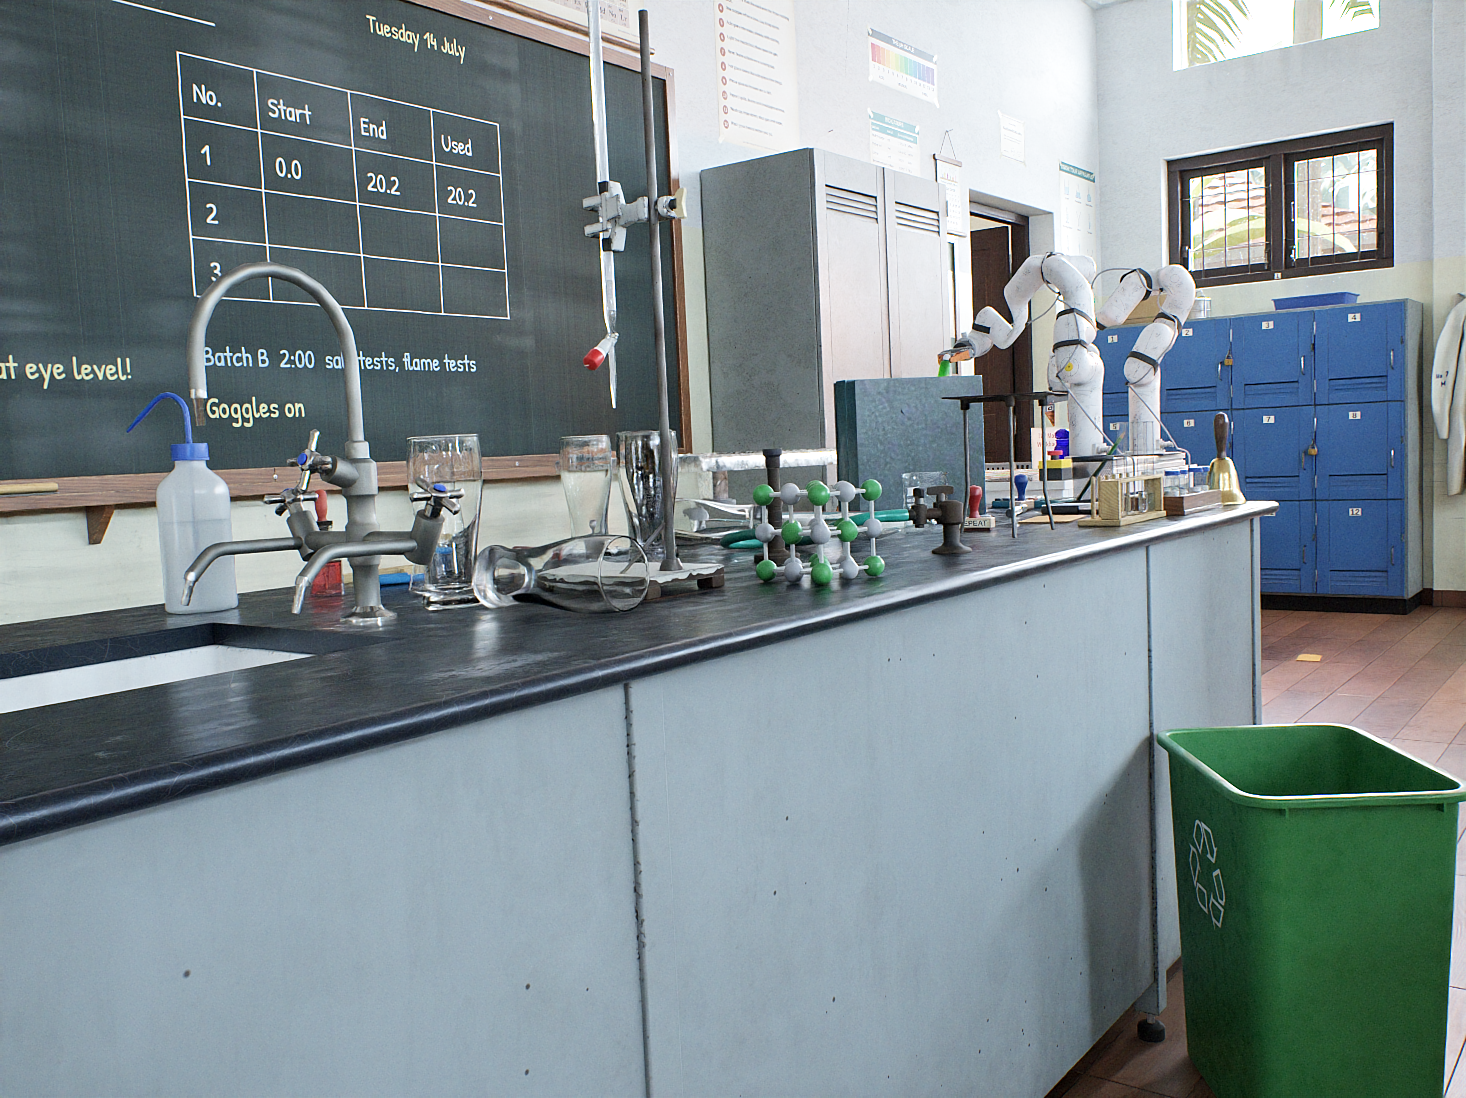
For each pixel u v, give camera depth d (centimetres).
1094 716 178.5
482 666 94.0
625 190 406.2
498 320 364.3
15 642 120.1
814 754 122.3
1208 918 179.1
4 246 258.5
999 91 621.2
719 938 110.8
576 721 96.3
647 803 102.0
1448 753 362.9
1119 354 682.8
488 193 360.7
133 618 135.4
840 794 126.1
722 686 110.6
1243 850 162.4
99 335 274.0
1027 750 160.9
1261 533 647.9
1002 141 624.4
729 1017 112.1
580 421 391.5
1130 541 179.0
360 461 122.8
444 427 349.3
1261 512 231.4
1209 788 173.6
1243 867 162.8
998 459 698.3
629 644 101.3
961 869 147.0
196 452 137.9
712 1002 110.1
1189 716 211.6
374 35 329.2
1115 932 186.1
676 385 427.7
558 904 95.1
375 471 124.1
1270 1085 163.3
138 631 124.1
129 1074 69.2
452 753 86.8
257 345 303.9
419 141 341.2
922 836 139.5
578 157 389.1
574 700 96.1
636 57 407.4
